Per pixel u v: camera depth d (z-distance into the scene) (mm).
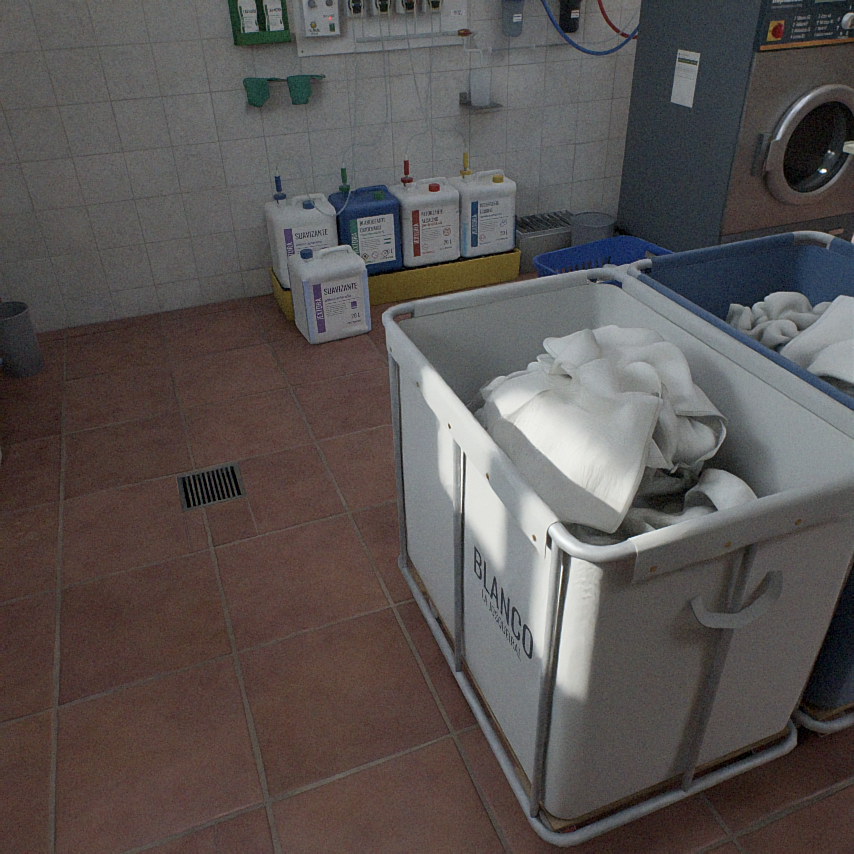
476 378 1797
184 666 1888
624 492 1261
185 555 2228
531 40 3656
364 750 1683
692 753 1373
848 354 1494
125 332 3485
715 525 1026
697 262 1871
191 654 1918
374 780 1623
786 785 1592
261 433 2756
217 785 1622
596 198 4239
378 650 1914
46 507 2428
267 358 3239
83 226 3347
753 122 3023
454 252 3723
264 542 2263
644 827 1525
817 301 1993
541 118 3878
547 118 3890
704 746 1410
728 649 1219
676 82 3309
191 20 3103
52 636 1979
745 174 3139
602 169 4159
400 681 1834
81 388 3063
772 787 1589
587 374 1289
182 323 3551
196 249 3577
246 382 3071
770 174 3143
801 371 1357
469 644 1600
